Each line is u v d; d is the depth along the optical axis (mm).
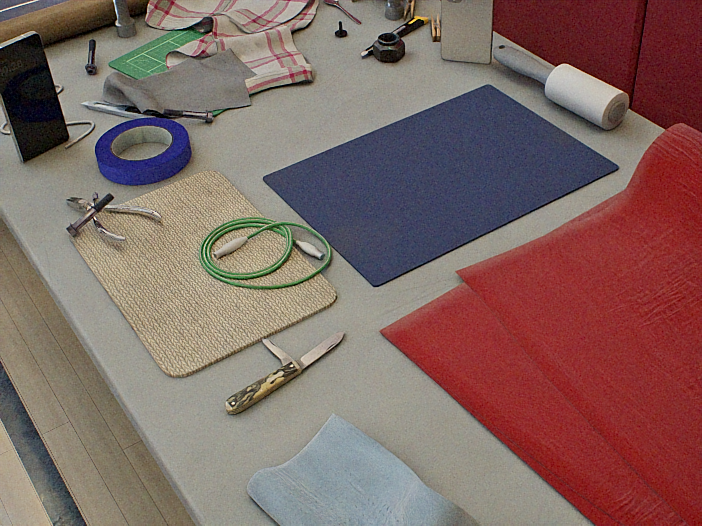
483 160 1209
